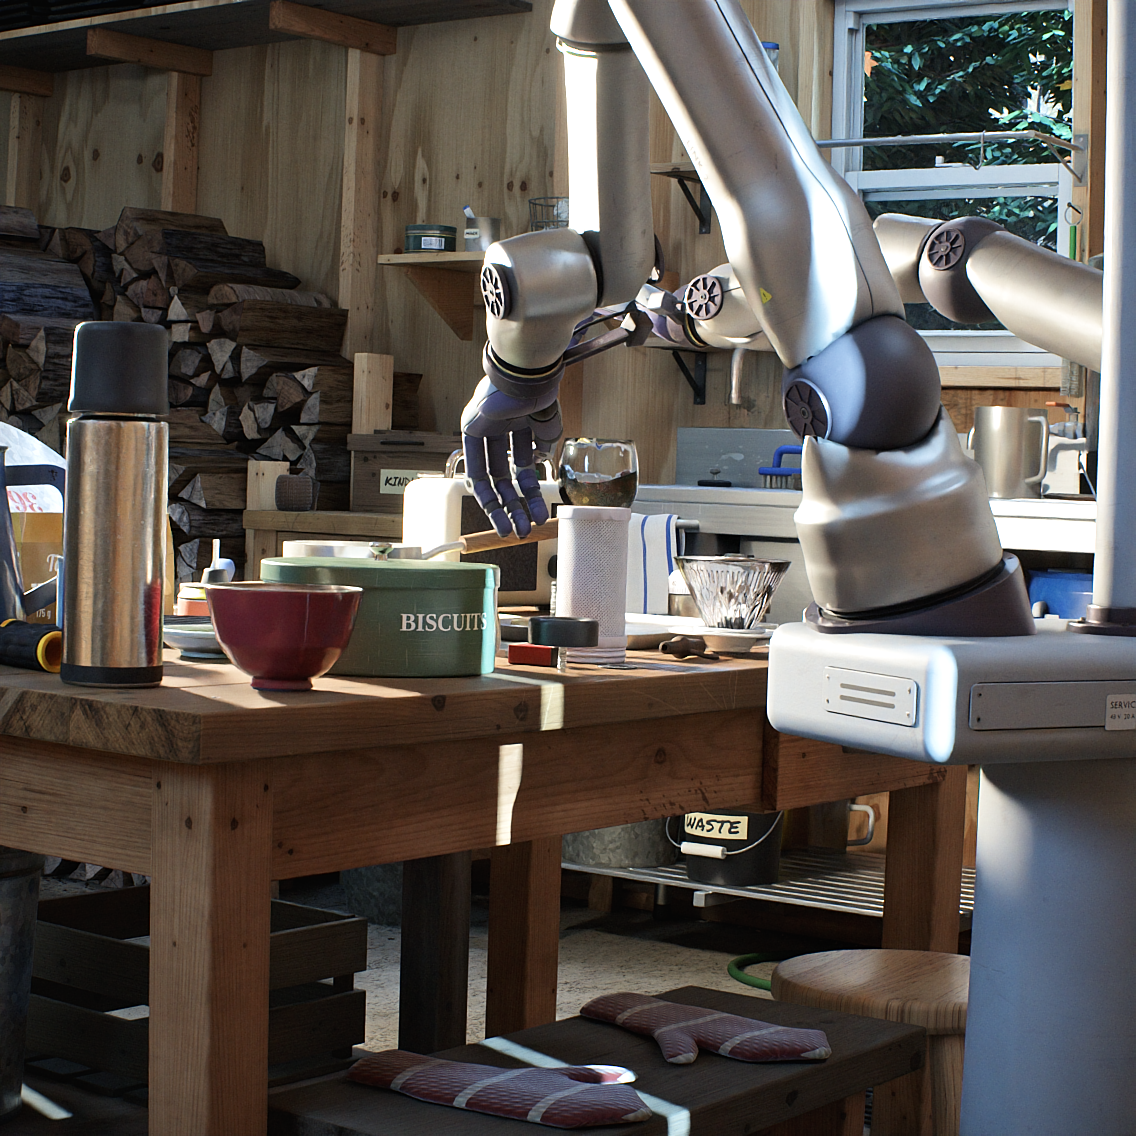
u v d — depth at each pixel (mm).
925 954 2425
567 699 1905
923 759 1553
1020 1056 1696
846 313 1615
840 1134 2000
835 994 2223
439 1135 1667
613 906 5026
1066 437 4185
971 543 1630
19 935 2668
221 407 5361
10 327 5185
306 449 5162
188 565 4887
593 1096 1726
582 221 1834
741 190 1633
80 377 1719
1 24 5910
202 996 1655
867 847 4826
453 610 1916
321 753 1679
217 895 1655
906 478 1619
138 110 6130
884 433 1619
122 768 1732
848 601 1643
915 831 2523
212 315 5346
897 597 1624
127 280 5540
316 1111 1717
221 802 1654
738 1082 1846
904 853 2532
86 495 1713
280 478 4850
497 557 2753
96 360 1711
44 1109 2749
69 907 3081
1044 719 1565
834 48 4835
